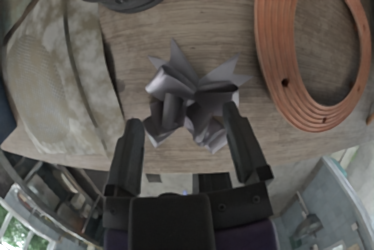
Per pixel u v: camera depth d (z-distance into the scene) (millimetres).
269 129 170
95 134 160
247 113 158
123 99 150
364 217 446
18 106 118
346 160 1598
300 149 191
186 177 1561
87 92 130
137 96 148
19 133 183
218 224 54
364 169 1200
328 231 930
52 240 955
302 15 89
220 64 130
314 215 1315
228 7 98
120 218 60
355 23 62
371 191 869
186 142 181
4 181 376
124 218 60
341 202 892
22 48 69
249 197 60
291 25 85
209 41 118
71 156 207
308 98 124
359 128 167
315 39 101
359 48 84
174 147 186
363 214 482
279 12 81
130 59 126
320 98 141
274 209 2249
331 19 79
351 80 117
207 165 204
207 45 120
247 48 119
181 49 122
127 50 121
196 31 113
